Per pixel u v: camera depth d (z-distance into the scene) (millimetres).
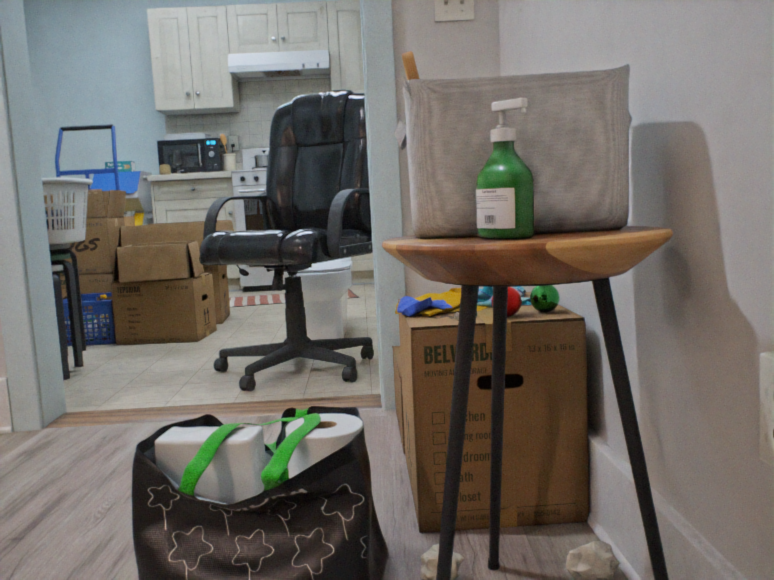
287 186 2929
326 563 1084
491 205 865
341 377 2627
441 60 2094
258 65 5408
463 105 926
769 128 754
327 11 5492
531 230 857
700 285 929
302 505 1108
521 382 1749
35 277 2172
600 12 1241
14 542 1417
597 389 1372
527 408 1345
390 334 2167
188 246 3446
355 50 5536
